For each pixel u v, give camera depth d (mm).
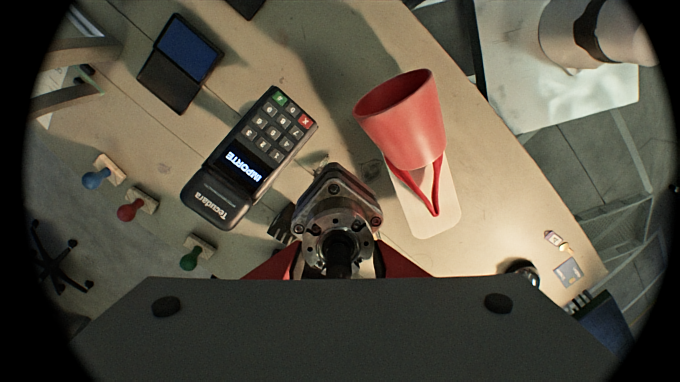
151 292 64
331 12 406
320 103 458
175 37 400
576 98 577
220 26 409
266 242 562
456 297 64
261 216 538
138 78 429
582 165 1507
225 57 427
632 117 1396
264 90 448
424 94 308
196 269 1740
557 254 592
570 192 1574
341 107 461
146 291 65
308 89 449
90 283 1757
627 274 1871
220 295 65
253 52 425
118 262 1720
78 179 1483
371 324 56
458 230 559
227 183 339
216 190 336
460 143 489
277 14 405
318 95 453
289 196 523
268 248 568
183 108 453
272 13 404
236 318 57
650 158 1497
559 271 610
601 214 1642
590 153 1479
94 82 432
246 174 359
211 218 337
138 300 61
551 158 1488
